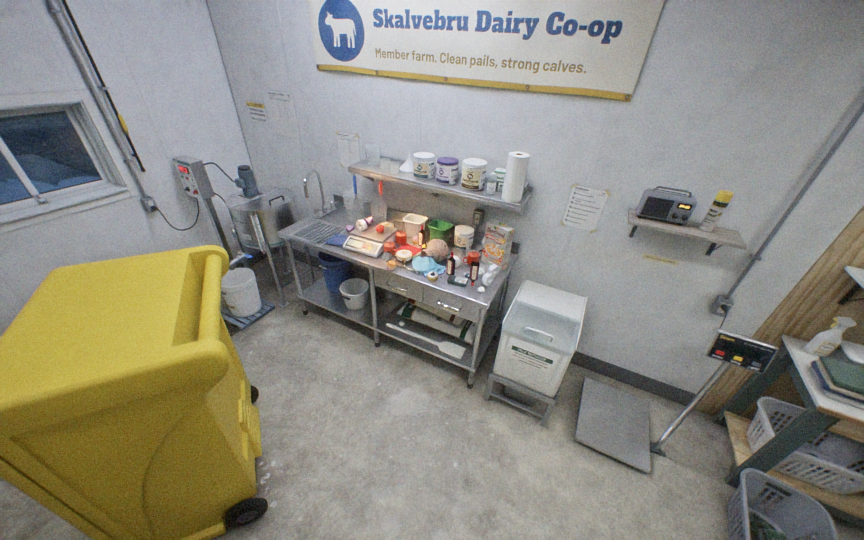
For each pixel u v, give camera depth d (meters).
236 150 3.263
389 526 1.827
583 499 1.982
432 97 2.242
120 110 2.417
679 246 2.013
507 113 2.078
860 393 1.553
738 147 1.667
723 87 1.585
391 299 3.052
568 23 1.715
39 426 1.011
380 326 2.759
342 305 2.953
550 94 1.922
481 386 2.604
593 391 2.522
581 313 2.219
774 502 2.017
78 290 1.348
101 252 2.562
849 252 1.676
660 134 1.783
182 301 1.364
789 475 1.989
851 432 1.601
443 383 2.611
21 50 1.951
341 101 2.579
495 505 1.935
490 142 2.216
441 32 2.007
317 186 3.168
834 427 1.625
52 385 0.993
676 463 2.182
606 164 1.970
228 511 1.702
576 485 2.044
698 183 1.815
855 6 1.304
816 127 1.513
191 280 1.560
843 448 2.035
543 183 2.193
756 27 1.445
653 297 2.240
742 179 1.722
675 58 1.610
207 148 3.020
